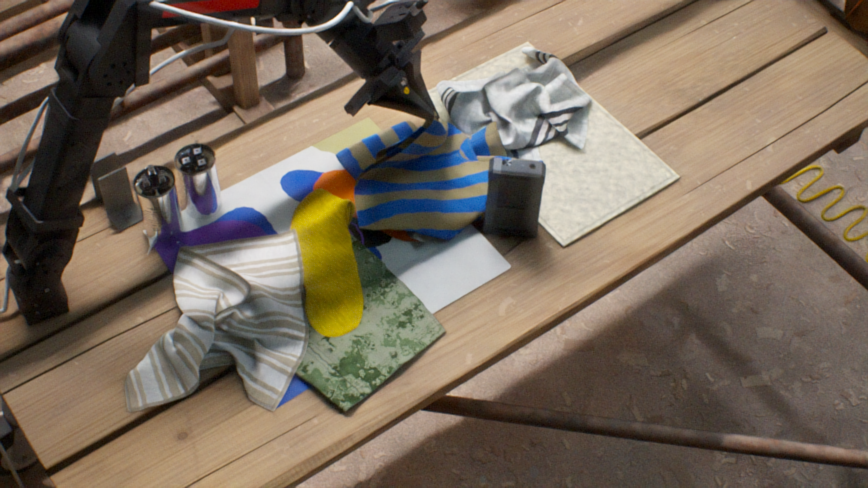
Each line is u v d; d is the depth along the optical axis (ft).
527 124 5.443
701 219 5.188
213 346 4.664
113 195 5.043
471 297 4.897
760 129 5.541
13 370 4.609
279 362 4.609
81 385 4.579
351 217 5.074
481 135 5.325
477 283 4.934
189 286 4.828
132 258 4.971
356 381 4.611
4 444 6.337
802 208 6.657
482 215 5.128
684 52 5.853
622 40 5.892
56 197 4.359
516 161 4.817
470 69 5.729
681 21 5.997
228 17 4.312
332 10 4.571
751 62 5.826
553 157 5.366
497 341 4.767
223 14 4.287
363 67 4.733
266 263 4.958
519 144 5.339
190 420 4.501
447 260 4.997
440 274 4.954
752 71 5.790
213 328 4.655
